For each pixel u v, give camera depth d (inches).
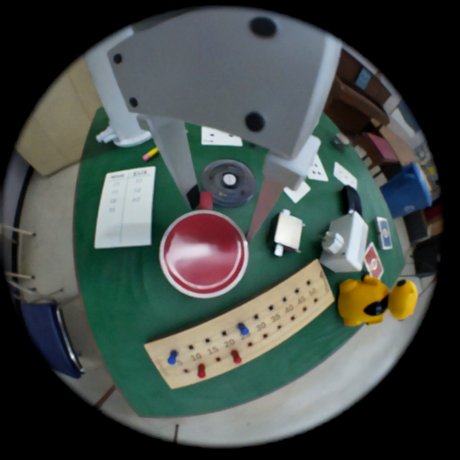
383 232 10.57
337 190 11.81
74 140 31.48
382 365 26.16
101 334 6.38
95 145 10.49
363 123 54.76
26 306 10.64
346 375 27.06
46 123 18.99
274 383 6.52
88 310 6.71
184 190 5.70
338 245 7.86
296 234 8.59
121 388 5.16
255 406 23.95
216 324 6.96
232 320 7.10
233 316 7.17
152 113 2.22
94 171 9.65
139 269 8.05
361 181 13.05
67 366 9.60
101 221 8.30
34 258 27.81
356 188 12.46
